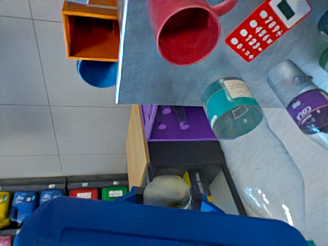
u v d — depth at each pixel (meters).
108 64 1.369
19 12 1.125
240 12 0.377
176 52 0.335
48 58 1.328
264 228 0.175
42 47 1.274
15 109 1.569
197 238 0.159
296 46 0.446
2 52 1.261
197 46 0.333
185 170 1.179
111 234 0.159
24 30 1.192
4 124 1.656
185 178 1.195
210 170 1.221
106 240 0.153
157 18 0.286
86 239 0.152
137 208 0.186
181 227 0.168
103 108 1.686
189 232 0.164
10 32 1.189
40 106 1.583
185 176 1.195
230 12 0.375
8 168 2.057
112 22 1.189
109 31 1.162
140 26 0.369
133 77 0.442
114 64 1.341
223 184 1.214
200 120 1.060
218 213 0.190
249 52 0.434
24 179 2.193
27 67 1.350
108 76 1.311
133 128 1.506
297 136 0.782
